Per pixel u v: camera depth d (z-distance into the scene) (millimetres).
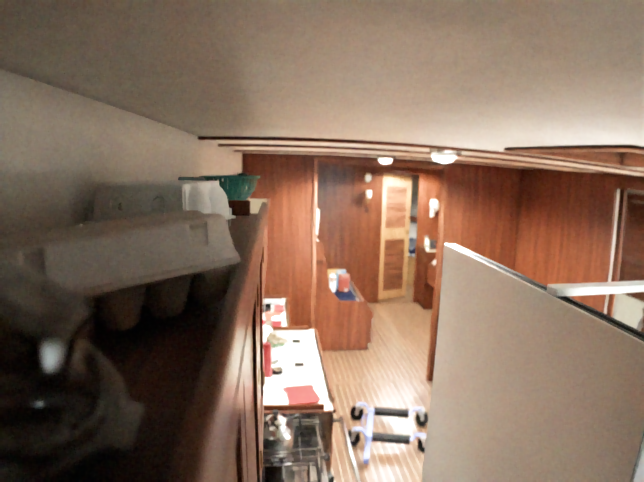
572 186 3364
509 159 2421
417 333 5787
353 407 3691
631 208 4286
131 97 641
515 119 754
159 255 356
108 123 708
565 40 286
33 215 466
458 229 4215
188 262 374
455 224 4202
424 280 6745
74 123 571
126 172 821
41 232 335
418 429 3561
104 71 445
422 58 399
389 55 398
